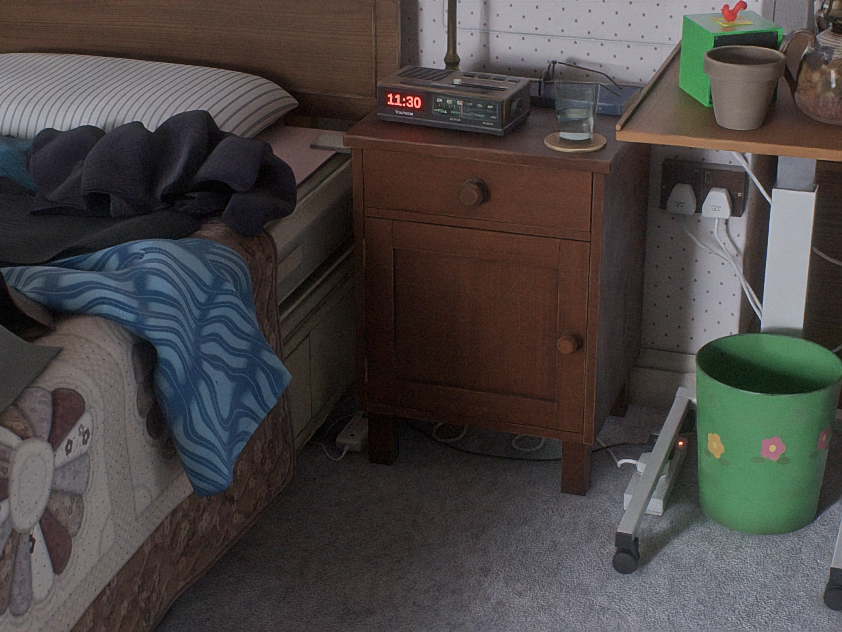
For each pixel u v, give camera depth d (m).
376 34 3.115
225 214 2.663
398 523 2.917
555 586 2.738
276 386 2.576
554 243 2.815
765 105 2.420
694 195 3.097
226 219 2.660
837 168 3.080
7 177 2.830
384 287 2.947
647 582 2.747
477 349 2.945
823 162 3.084
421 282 2.930
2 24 3.355
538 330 2.894
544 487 3.027
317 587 2.738
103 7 3.270
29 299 2.338
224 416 2.460
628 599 2.703
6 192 2.793
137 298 2.357
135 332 2.339
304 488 3.027
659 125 2.456
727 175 3.069
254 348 2.553
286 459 2.823
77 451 2.186
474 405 2.981
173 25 3.238
